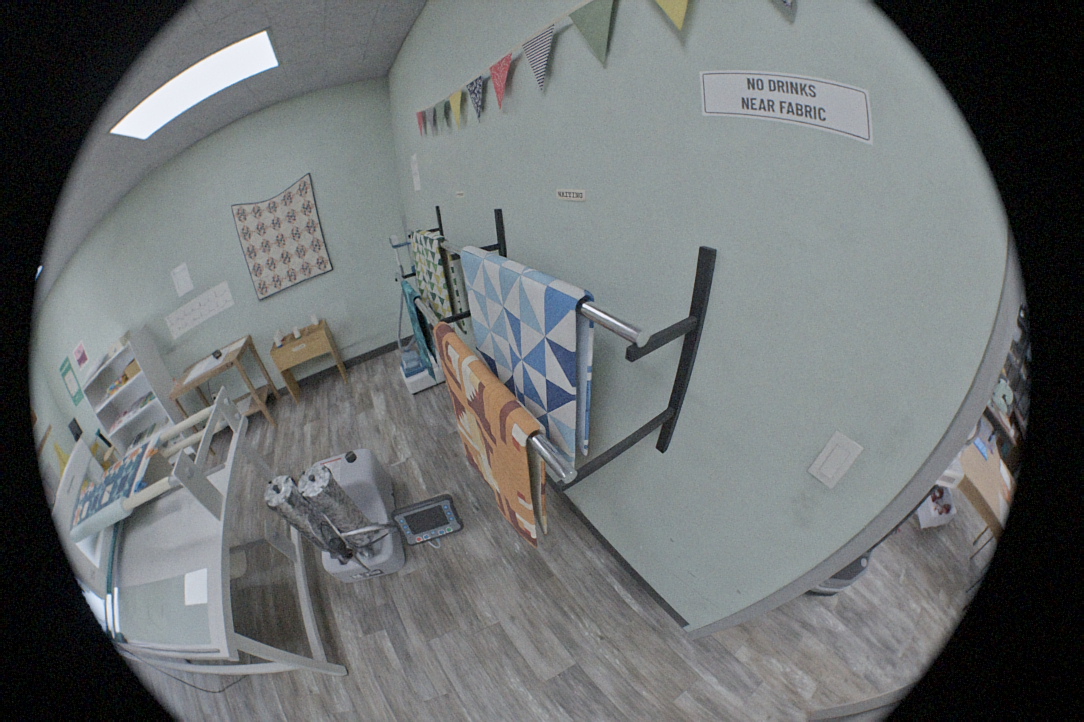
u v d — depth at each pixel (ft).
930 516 1.870
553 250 2.938
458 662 2.998
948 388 0.417
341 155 6.418
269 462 6.158
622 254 2.202
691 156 1.363
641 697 2.315
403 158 6.671
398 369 9.388
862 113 0.397
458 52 2.659
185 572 1.412
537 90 2.061
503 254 3.776
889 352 0.756
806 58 0.448
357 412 7.768
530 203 2.935
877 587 1.948
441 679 2.732
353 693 2.230
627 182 1.854
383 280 9.090
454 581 4.156
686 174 1.455
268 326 7.415
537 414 2.719
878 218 0.611
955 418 0.359
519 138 2.600
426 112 4.069
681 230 1.676
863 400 0.941
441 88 3.466
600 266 2.466
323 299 8.205
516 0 1.497
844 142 0.582
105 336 2.794
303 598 3.040
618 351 2.682
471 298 3.178
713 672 2.336
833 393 1.113
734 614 2.082
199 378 5.168
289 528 4.676
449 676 2.788
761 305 1.396
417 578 4.167
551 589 4.002
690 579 2.719
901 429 0.719
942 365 0.450
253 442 6.739
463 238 4.907
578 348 2.157
